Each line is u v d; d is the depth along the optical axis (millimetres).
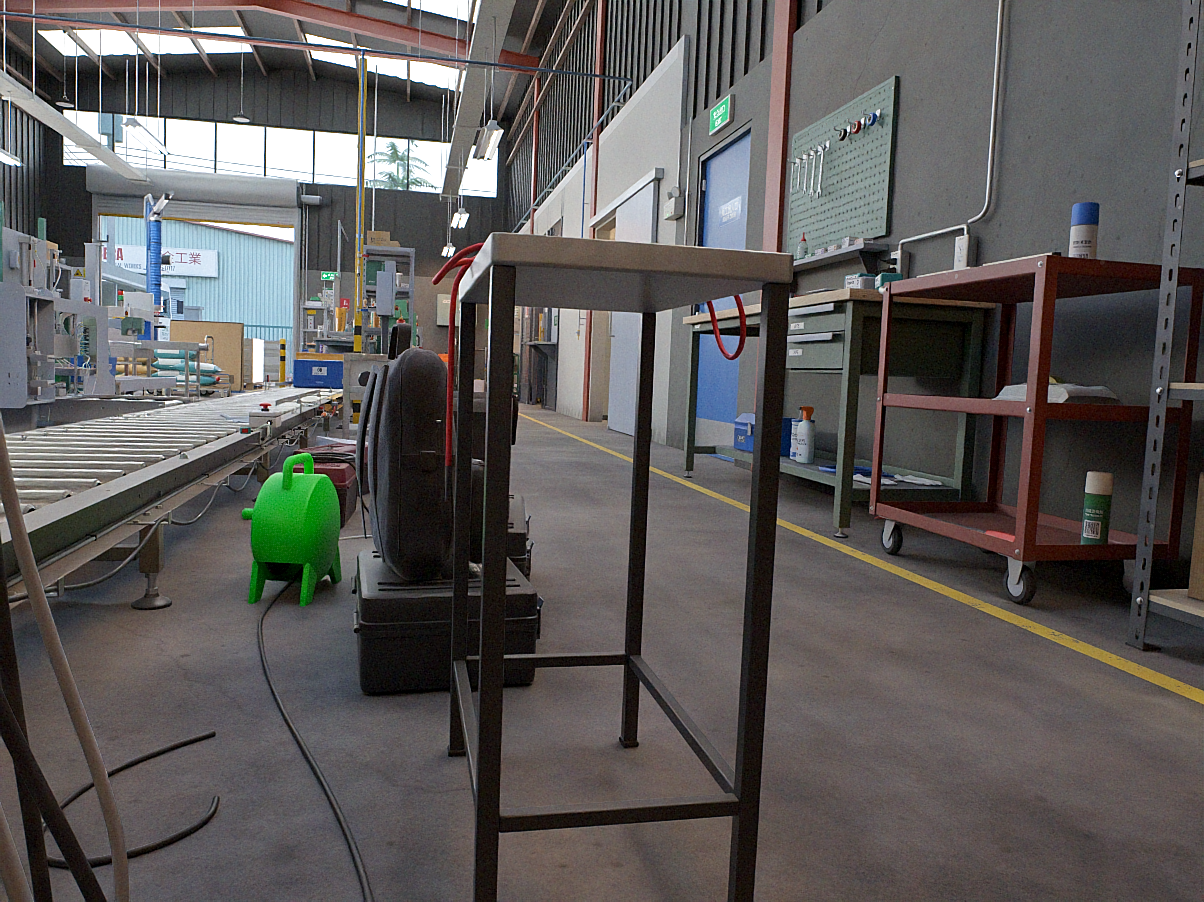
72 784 1066
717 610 2006
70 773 1094
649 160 7467
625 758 1209
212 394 13312
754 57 5313
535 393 14129
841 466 2989
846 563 2588
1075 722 1399
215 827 984
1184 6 1731
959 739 1316
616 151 8675
